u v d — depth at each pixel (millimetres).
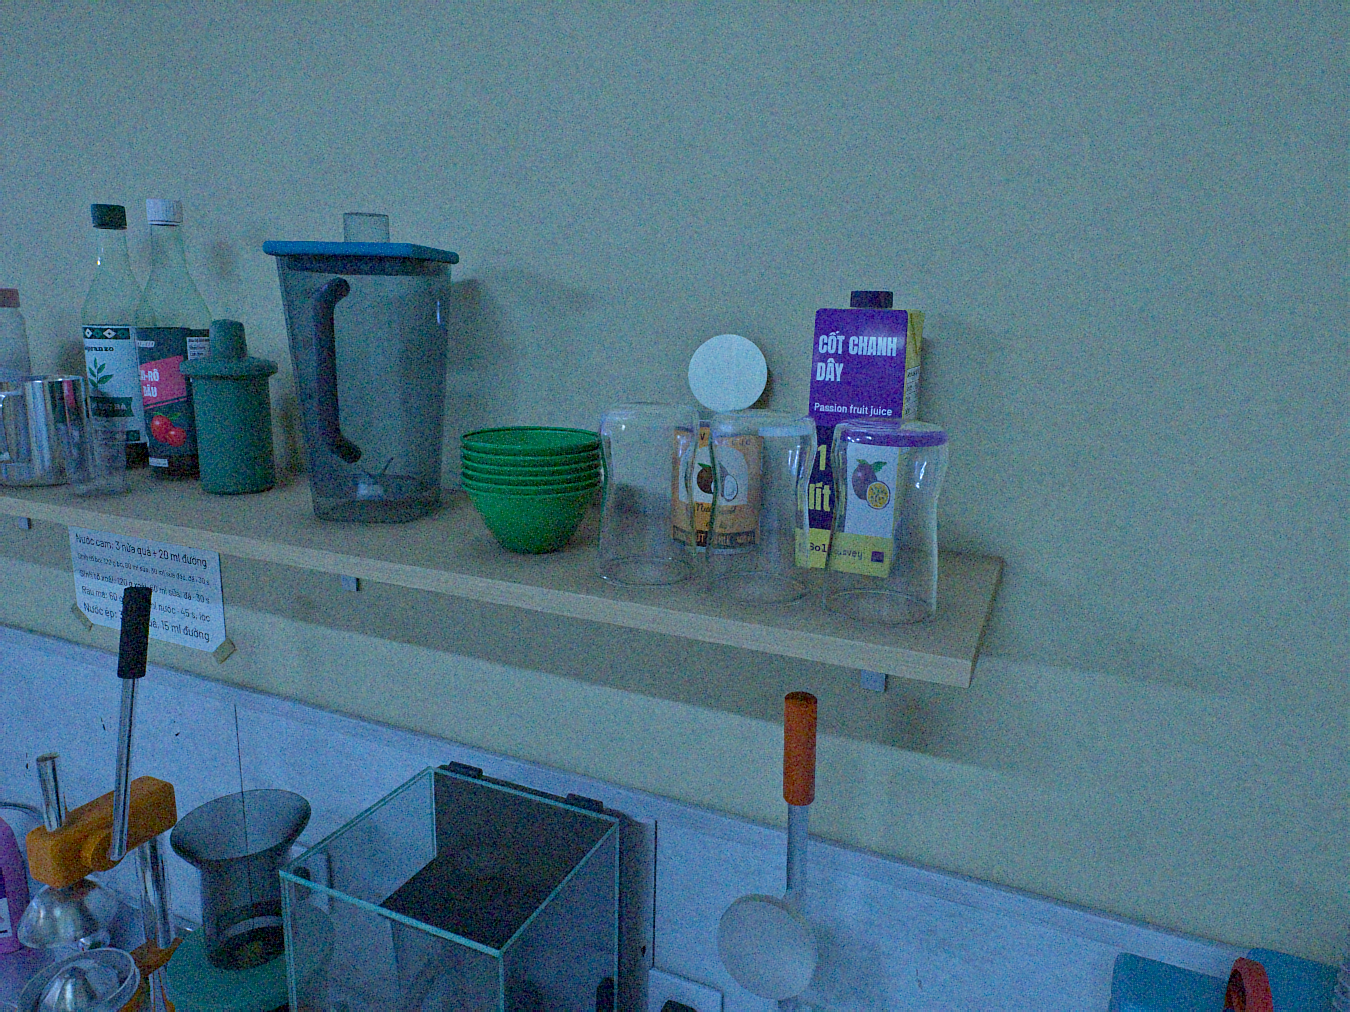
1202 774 714
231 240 1041
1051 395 710
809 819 866
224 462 908
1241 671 689
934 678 533
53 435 936
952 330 732
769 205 775
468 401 943
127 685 966
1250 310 646
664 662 901
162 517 819
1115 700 731
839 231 755
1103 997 766
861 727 827
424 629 1026
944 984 825
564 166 849
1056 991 783
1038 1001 791
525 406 915
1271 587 671
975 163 703
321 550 723
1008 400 724
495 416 933
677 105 793
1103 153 666
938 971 825
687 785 916
